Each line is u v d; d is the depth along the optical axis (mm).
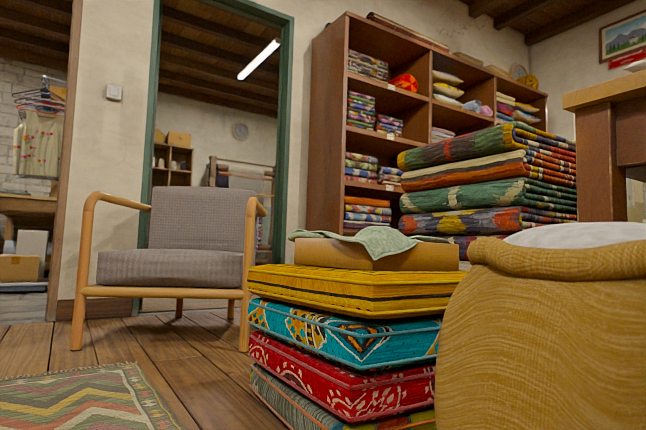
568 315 487
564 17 4225
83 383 1169
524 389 508
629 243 471
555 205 1146
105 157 2254
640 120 849
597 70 4006
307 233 1059
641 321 444
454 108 3207
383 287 744
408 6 3618
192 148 6184
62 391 1104
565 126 4216
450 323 622
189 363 1405
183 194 2142
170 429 891
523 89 3771
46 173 3704
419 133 3111
